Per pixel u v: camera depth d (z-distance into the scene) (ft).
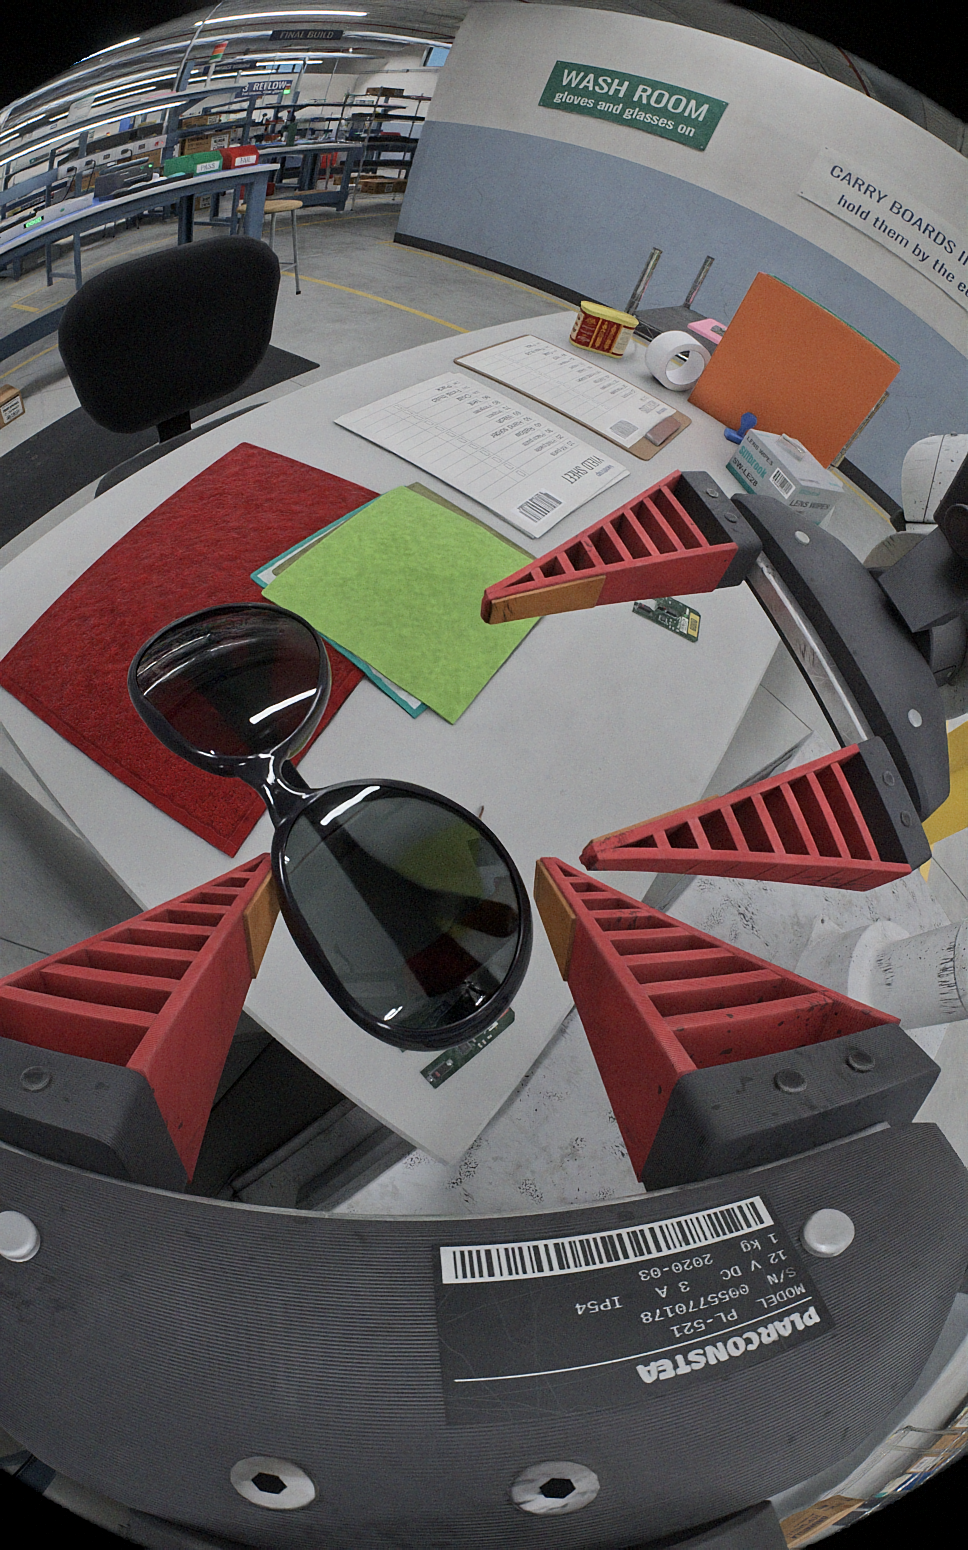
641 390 2.477
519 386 2.198
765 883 1.623
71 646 1.270
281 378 5.780
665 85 3.228
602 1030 0.296
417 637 1.486
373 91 6.586
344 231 9.621
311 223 9.872
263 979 1.106
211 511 1.539
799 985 0.265
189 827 1.178
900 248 4.015
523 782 1.413
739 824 0.466
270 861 0.398
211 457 1.658
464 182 7.337
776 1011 0.242
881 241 4.165
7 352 4.576
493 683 1.508
